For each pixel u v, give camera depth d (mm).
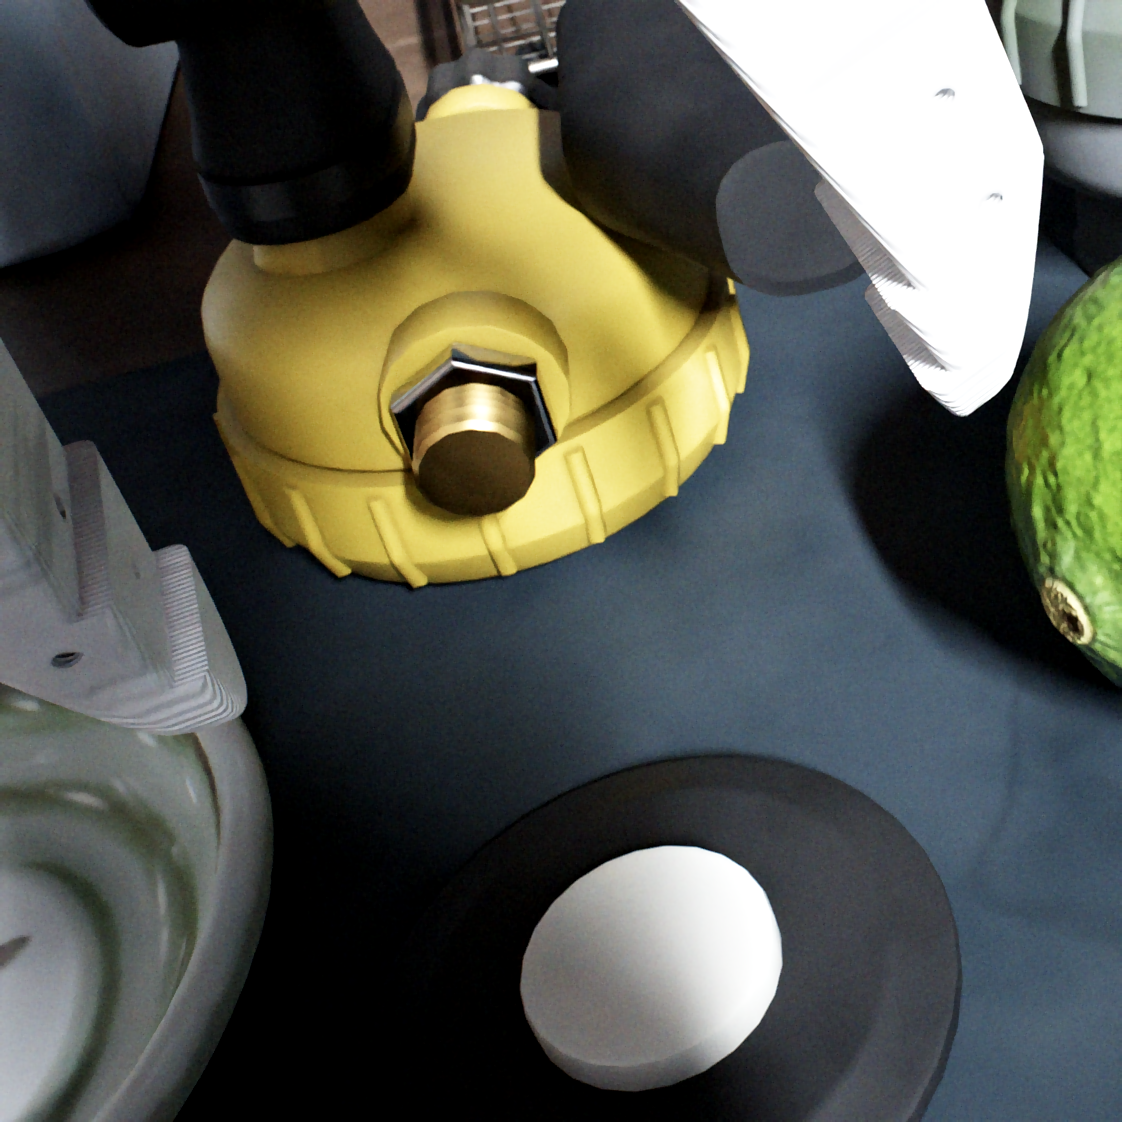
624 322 204
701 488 227
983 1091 145
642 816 169
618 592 209
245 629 209
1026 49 225
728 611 204
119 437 251
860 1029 146
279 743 191
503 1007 150
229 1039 155
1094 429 155
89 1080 141
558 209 206
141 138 333
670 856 159
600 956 150
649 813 170
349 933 166
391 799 182
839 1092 141
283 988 160
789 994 149
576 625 205
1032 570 165
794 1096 140
